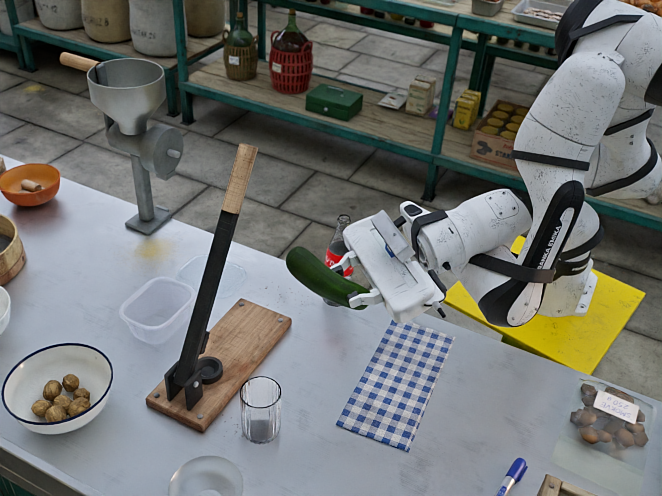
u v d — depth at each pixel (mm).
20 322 1272
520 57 3310
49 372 1145
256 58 3662
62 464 1035
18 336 1243
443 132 3092
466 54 4925
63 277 1381
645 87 938
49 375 1144
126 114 1309
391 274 994
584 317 1422
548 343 1353
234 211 1044
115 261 1432
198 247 1488
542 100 950
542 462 1090
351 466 1063
